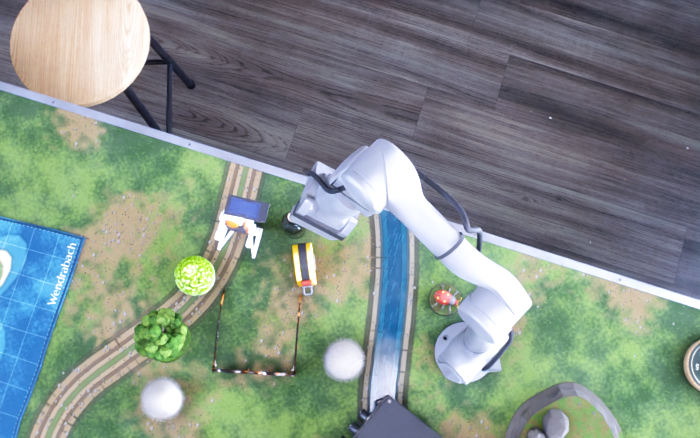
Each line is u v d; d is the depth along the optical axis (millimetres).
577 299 1505
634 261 2442
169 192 1535
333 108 2528
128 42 1856
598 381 1474
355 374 1430
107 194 1532
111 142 1554
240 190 1538
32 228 1511
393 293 1501
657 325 1497
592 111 2542
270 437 1442
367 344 1481
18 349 1462
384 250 1518
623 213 2473
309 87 2541
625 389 1471
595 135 2525
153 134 1557
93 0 1877
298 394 1459
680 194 2489
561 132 2525
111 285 1495
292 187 1541
